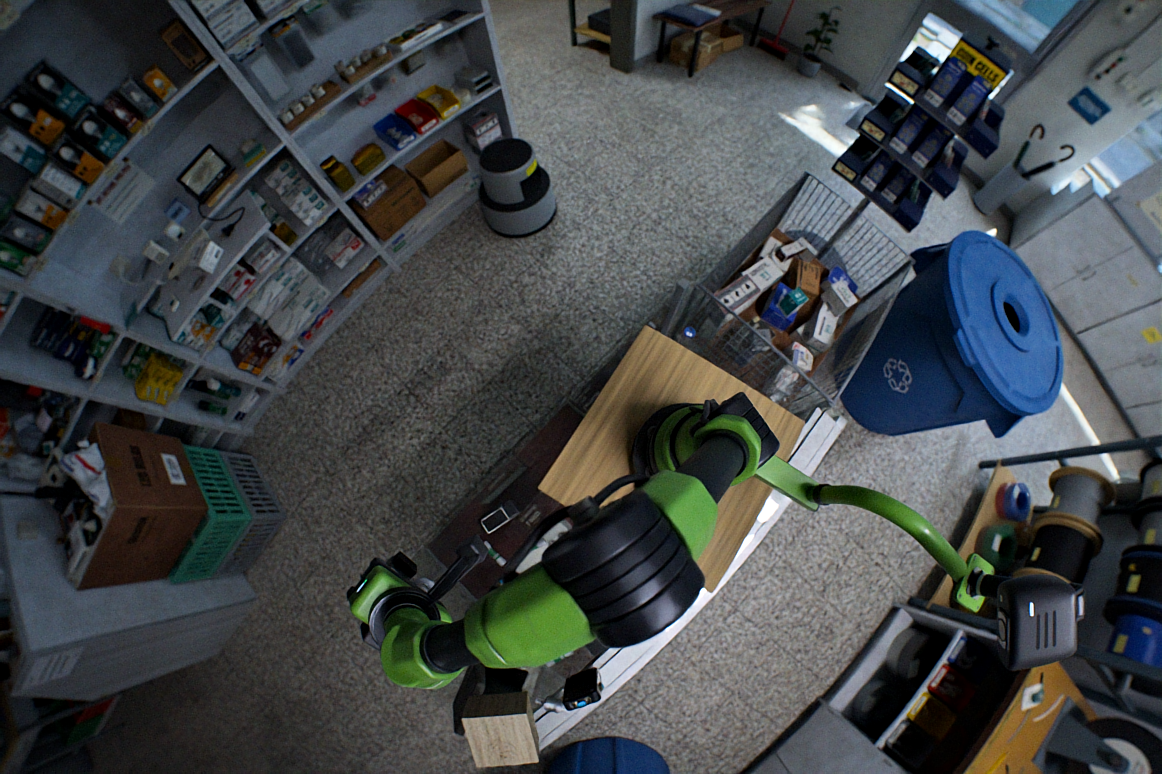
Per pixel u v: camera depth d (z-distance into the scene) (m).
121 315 0.810
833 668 1.334
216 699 1.318
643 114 2.122
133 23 0.396
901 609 1.296
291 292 1.542
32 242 0.424
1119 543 0.718
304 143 1.160
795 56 2.349
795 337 1.169
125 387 0.963
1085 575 0.722
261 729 1.288
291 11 0.616
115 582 0.783
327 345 1.811
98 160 0.480
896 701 1.116
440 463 1.645
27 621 0.428
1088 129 0.999
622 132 2.080
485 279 1.853
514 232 1.851
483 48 1.272
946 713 0.819
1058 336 0.798
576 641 0.169
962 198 1.954
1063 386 1.571
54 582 0.572
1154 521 0.502
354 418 1.709
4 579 0.431
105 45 0.378
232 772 1.183
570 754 1.238
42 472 0.673
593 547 0.160
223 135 0.862
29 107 0.294
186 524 1.042
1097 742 0.347
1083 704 0.473
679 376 0.702
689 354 0.711
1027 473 1.465
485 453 1.649
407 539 1.567
